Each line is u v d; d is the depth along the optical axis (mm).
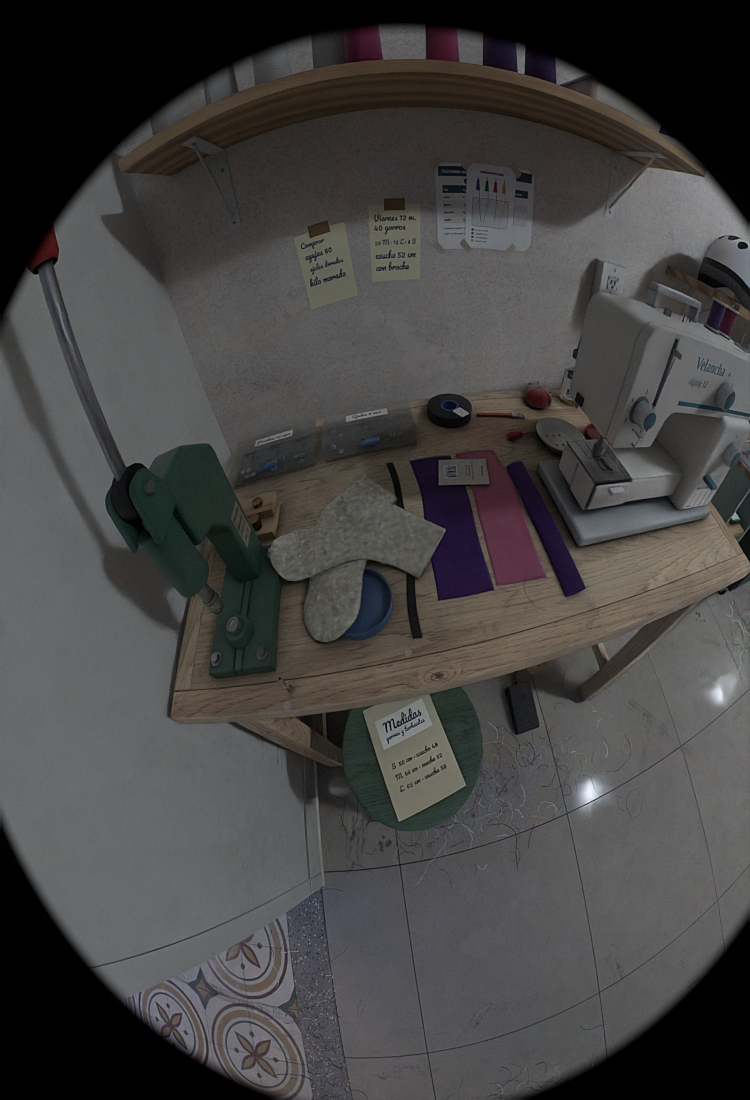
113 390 291
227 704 339
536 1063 357
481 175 349
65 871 124
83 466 247
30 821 109
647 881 611
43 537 187
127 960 138
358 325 545
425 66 152
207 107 138
